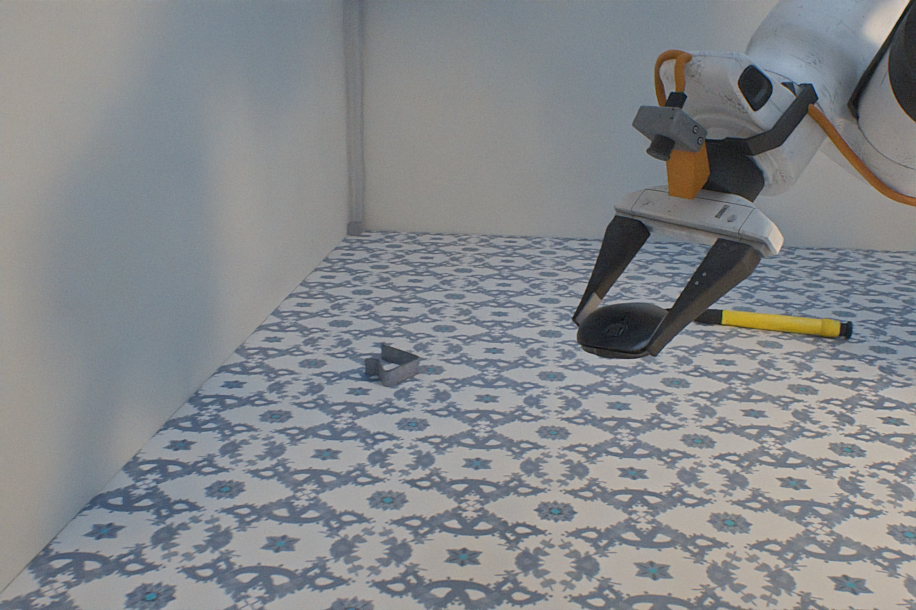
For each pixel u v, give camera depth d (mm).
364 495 784
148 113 846
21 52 634
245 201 1142
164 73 877
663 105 608
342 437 895
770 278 1518
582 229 1783
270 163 1242
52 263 688
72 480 734
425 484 805
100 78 750
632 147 1717
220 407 961
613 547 712
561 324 1257
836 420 957
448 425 927
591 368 1093
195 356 995
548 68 1682
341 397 993
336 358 1111
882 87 540
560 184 1756
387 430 913
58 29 681
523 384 1039
